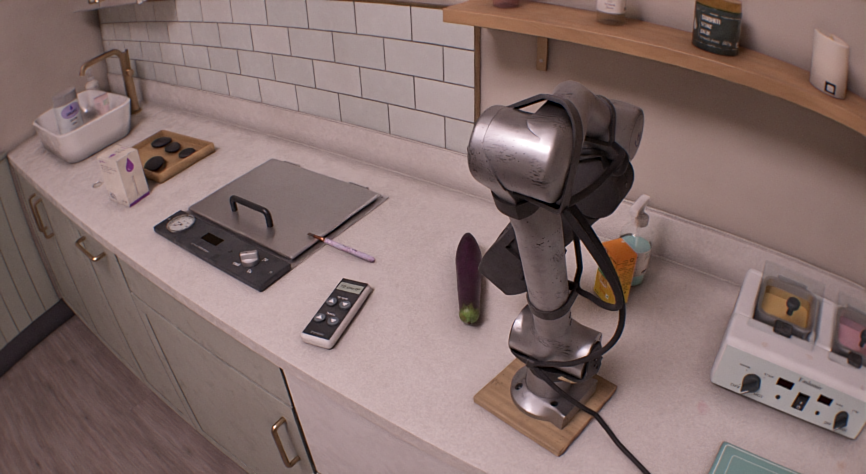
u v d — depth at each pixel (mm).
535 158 413
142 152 1522
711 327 890
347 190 1257
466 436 750
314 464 1135
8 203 1771
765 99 788
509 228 758
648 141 964
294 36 1319
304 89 1398
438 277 1028
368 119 1325
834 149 740
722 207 937
